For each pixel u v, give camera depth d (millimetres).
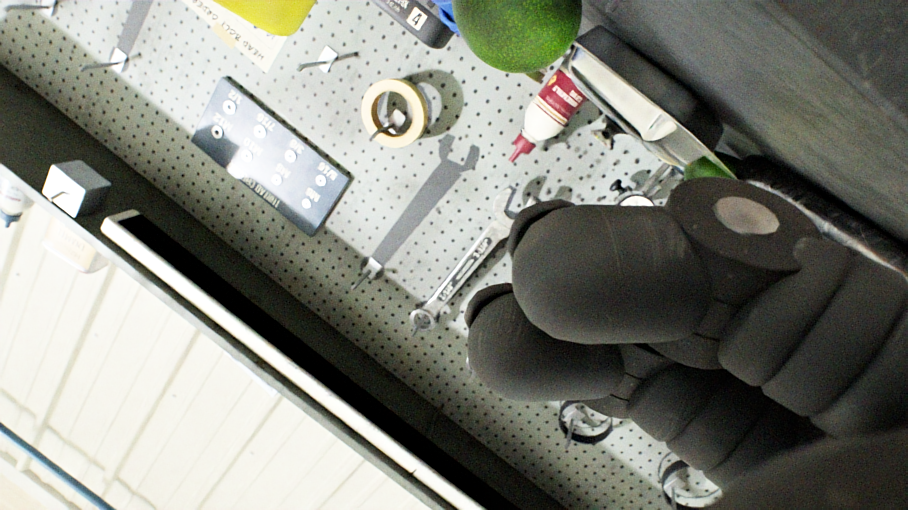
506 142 870
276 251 1044
